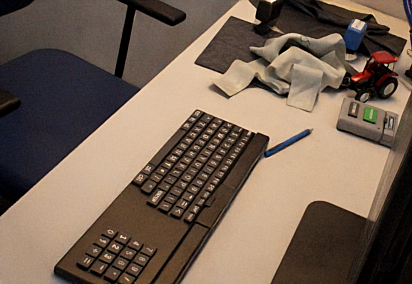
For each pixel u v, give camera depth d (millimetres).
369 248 667
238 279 961
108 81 1782
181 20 1751
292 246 1022
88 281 879
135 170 1102
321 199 1155
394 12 1903
